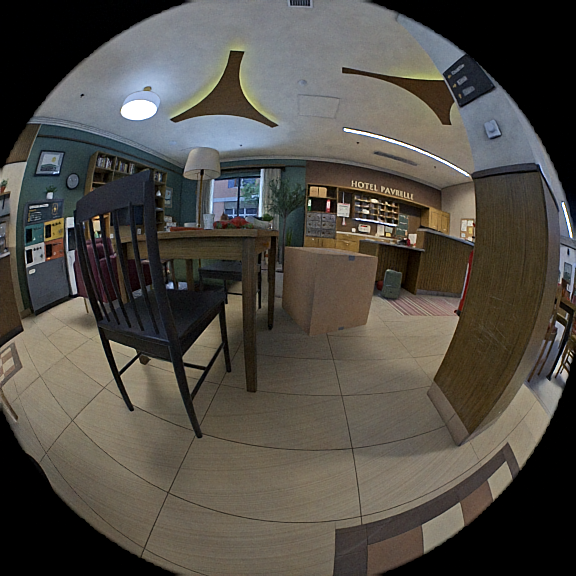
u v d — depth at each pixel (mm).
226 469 427
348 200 4348
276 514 269
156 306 643
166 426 548
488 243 403
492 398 270
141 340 462
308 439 579
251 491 353
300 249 1493
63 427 241
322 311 1361
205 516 223
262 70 1141
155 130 2136
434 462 323
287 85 1458
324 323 1403
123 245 697
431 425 512
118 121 1360
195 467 407
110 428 416
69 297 1626
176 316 580
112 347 952
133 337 451
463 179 2558
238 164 4333
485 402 299
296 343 1288
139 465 326
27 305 784
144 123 1774
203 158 1339
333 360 1102
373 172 4037
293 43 645
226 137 3039
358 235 4188
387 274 2272
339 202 4392
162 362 945
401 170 3686
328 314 1390
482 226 424
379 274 2916
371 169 4019
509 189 211
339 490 345
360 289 1435
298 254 1485
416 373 895
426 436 466
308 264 1338
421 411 613
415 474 312
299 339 1341
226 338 890
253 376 789
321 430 619
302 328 1488
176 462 403
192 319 571
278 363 1067
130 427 473
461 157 1781
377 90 1198
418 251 2461
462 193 2892
